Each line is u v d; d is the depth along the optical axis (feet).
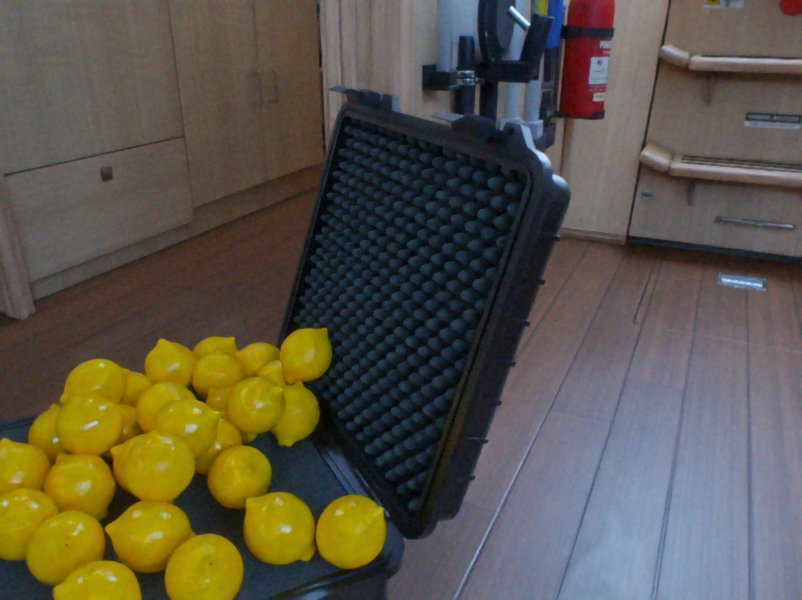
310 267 2.956
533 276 1.863
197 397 2.808
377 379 2.425
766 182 5.311
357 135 2.727
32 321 4.621
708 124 5.953
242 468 2.074
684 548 2.686
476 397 1.857
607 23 5.164
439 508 1.945
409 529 2.018
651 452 3.272
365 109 2.612
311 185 8.114
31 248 4.784
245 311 4.790
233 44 6.346
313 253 2.939
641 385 3.861
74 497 2.031
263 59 6.789
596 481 3.067
